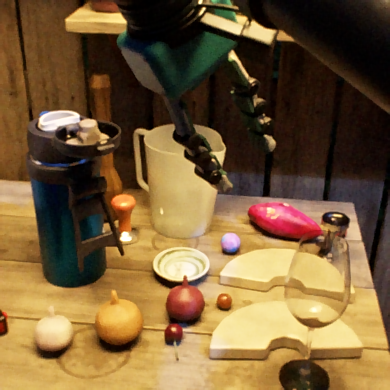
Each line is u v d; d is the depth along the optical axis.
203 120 1.262
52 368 0.848
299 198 1.325
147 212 1.228
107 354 0.874
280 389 0.820
